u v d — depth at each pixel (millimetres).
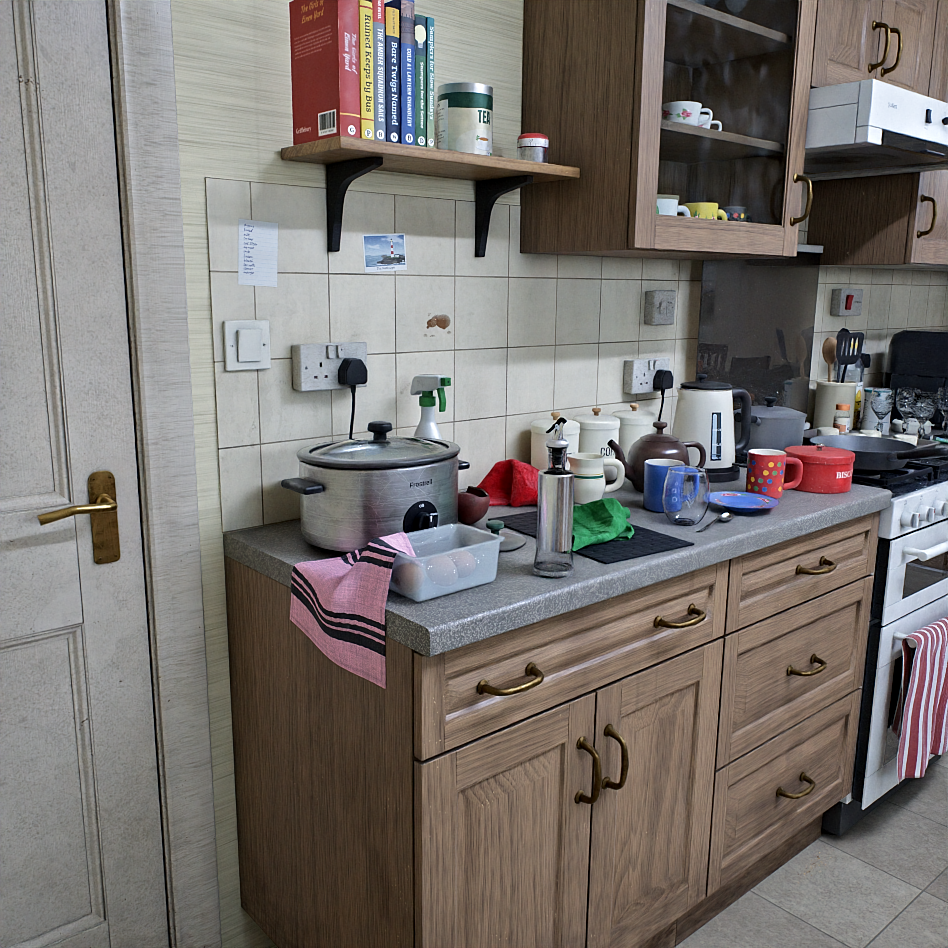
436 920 1300
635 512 1797
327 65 1463
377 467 1433
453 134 1660
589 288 2136
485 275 1919
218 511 1607
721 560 1606
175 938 1682
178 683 1590
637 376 2252
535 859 1429
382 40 1483
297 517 1710
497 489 1888
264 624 1536
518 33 1878
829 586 1939
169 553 1540
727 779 1785
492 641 1283
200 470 1572
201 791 1651
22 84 1307
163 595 1549
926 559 2034
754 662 1786
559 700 1403
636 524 1706
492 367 1974
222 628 1650
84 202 1378
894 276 3137
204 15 1450
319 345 1642
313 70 1495
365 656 1299
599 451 2059
